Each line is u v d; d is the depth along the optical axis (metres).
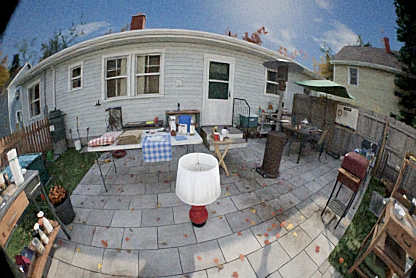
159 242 1.190
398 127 1.039
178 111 3.846
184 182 1.153
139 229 1.286
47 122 2.104
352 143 2.889
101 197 1.582
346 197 1.644
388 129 1.448
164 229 1.364
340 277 0.528
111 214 1.363
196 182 1.122
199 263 1.031
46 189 1.117
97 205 1.414
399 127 0.999
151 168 2.588
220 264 1.031
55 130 2.190
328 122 3.828
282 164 3.011
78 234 0.875
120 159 2.776
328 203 1.359
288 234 1.287
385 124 1.551
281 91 2.164
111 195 1.687
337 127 3.445
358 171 0.925
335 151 3.608
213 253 1.145
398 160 1.050
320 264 0.794
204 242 1.266
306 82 3.598
